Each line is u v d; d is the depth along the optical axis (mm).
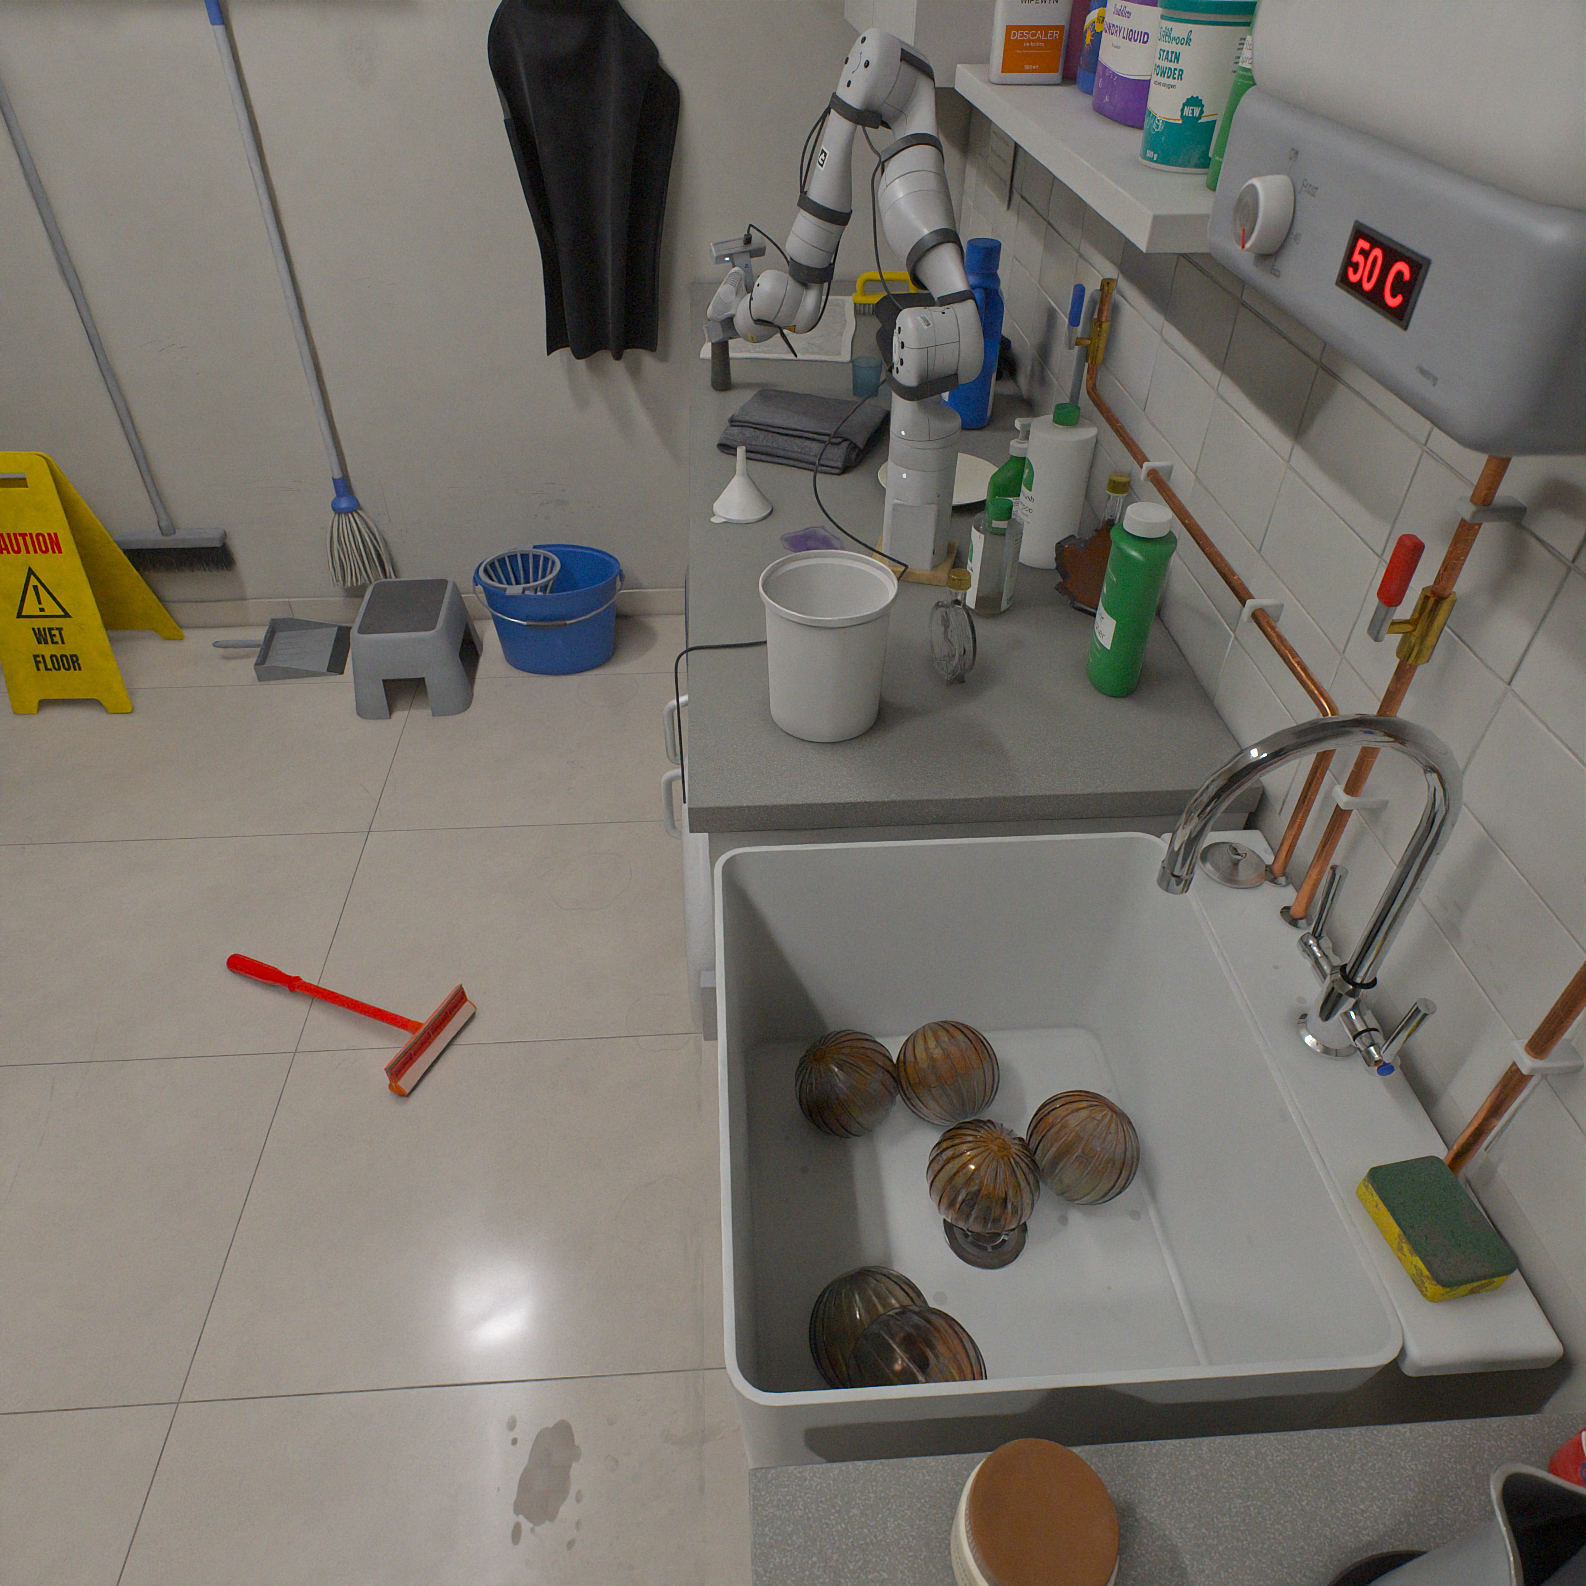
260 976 2106
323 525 2953
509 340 2677
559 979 2144
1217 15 915
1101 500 1696
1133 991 1257
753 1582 640
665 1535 1433
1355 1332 839
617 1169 1833
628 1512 1452
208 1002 2095
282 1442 1514
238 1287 1677
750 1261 1087
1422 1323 796
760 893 1208
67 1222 1755
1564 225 408
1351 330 535
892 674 1357
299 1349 1608
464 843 2438
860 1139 1258
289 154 2397
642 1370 1589
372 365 2694
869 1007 1330
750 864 1182
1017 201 2094
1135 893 1234
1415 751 763
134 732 2739
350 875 2359
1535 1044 767
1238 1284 1015
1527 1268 842
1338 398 1044
